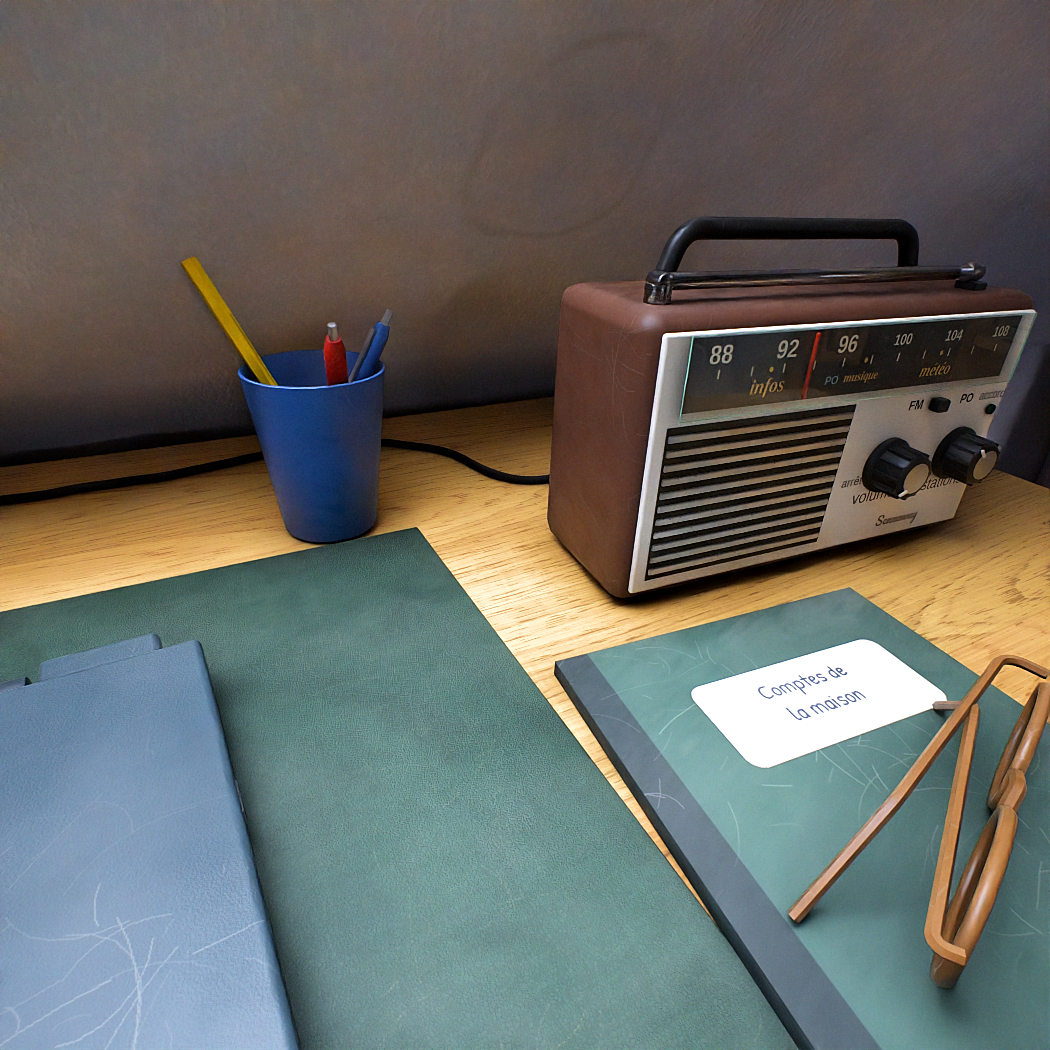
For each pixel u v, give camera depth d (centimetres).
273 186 34.7
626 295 28.8
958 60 42.6
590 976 17.7
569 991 17.4
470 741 24.8
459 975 17.6
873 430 33.5
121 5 25.0
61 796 19.4
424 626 30.8
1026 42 43.0
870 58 39.9
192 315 41.8
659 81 36.4
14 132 28.0
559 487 35.4
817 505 34.2
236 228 36.5
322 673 27.7
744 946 18.0
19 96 26.8
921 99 45.0
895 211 57.9
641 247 50.6
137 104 28.6
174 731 21.7
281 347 47.8
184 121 29.9
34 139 28.5
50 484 42.6
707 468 29.9
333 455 34.0
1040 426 132.7
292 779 23.0
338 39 28.7
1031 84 47.3
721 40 35.2
